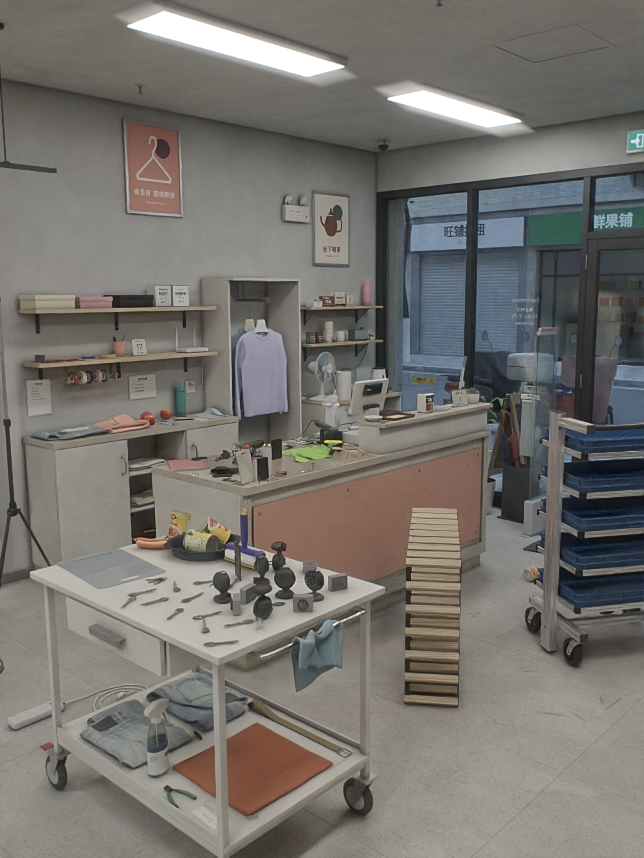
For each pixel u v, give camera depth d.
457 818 2.732
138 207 5.413
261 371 5.998
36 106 4.828
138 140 5.358
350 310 7.122
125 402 5.508
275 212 6.341
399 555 4.591
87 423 5.309
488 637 4.177
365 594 2.545
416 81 4.776
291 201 6.415
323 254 6.782
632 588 4.043
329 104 5.340
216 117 5.709
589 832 2.655
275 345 6.072
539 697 3.550
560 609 4.542
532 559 5.403
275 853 2.565
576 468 4.101
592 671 3.792
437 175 6.751
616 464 4.149
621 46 4.116
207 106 5.376
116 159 5.261
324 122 5.895
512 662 3.891
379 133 6.307
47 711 3.395
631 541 4.202
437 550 3.570
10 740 3.228
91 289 5.227
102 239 5.248
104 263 5.277
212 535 2.935
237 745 2.738
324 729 2.835
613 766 3.027
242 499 3.642
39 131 4.858
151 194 5.477
